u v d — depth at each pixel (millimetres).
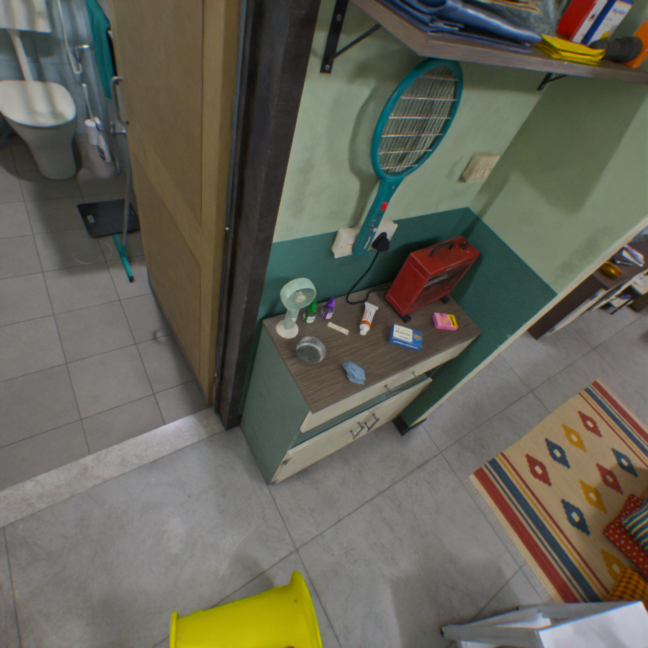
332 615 1448
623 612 1174
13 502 1383
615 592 1727
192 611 1341
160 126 1080
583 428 2381
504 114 1000
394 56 690
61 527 1380
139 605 1312
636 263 2602
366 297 1316
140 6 924
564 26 775
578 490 2094
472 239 1319
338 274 1196
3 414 1544
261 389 1352
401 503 1780
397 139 780
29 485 1426
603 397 2606
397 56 693
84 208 2295
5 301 1832
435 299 1369
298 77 615
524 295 1216
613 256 2570
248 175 793
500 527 1845
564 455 2212
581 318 3112
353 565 1569
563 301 2537
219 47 671
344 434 1558
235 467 1670
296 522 1606
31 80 2314
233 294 1098
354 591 1515
